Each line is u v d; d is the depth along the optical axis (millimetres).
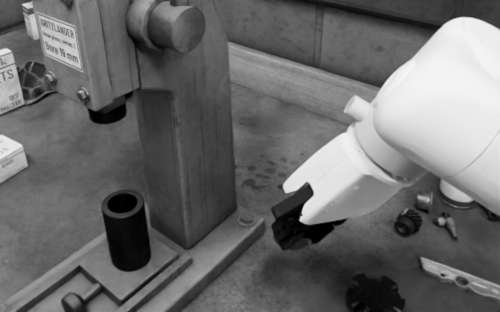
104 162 845
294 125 916
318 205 452
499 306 554
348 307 555
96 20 417
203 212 624
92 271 581
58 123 963
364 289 564
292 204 471
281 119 936
